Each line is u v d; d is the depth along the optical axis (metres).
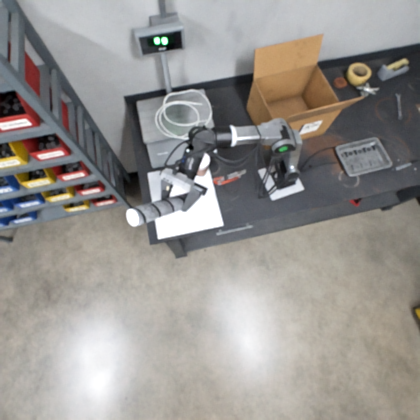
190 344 1.730
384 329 1.749
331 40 1.241
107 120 1.426
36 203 1.493
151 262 1.912
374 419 1.585
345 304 1.803
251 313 1.790
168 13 0.950
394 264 1.891
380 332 1.743
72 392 1.644
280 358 1.697
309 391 1.635
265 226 1.792
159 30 0.912
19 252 1.944
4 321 1.786
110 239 1.972
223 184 1.164
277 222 1.800
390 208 2.020
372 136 1.242
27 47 0.957
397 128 1.256
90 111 1.333
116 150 1.718
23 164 1.113
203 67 1.228
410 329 1.748
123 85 1.223
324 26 1.158
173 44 0.972
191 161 0.719
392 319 1.769
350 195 1.142
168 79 1.134
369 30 1.235
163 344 1.731
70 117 1.197
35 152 1.063
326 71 1.379
